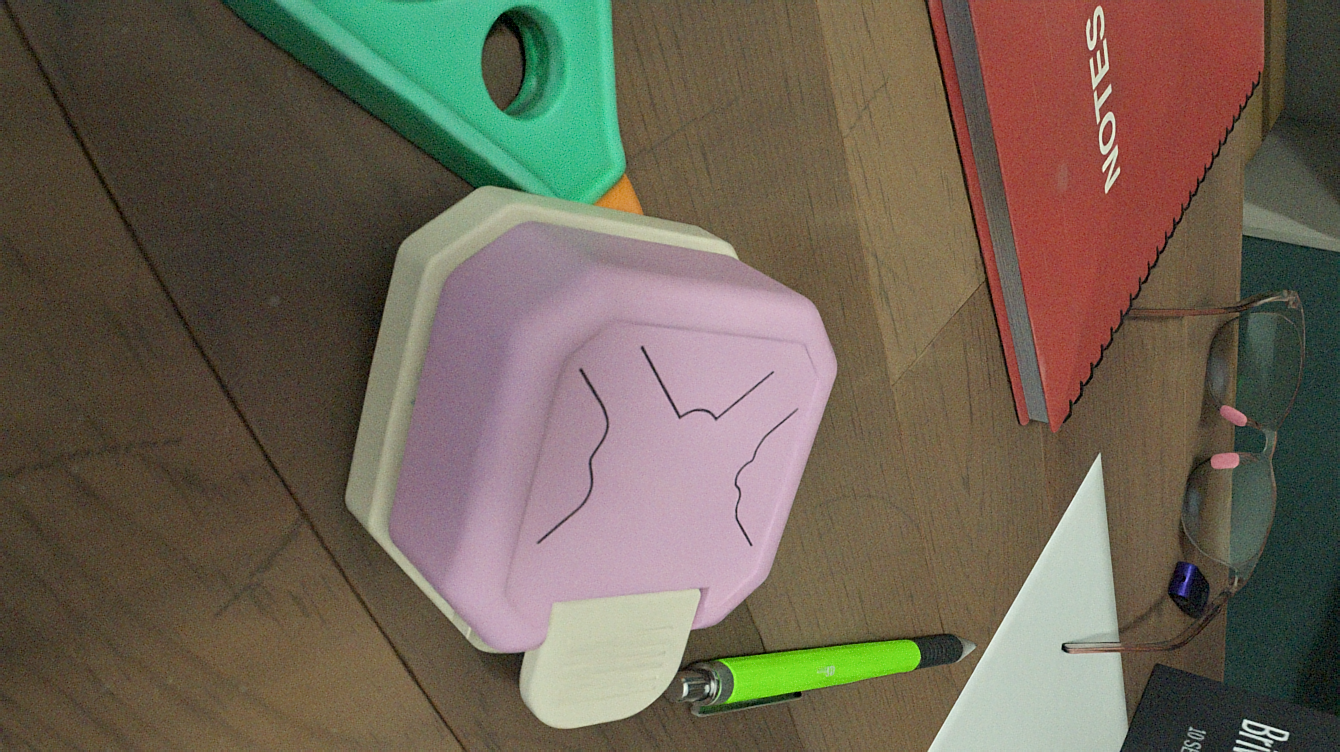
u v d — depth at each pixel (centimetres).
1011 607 38.5
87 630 11.8
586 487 14.2
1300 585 123.3
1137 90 34.3
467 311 13.2
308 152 13.0
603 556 14.9
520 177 14.7
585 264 13.2
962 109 27.2
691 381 14.7
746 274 16.0
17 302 10.3
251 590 13.7
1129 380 44.0
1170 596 57.8
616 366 13.7
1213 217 49.0
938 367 29.8
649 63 18.0
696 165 19.6
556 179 15.5
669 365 14.3
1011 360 33.3
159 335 11.9
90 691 11.9
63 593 11.4
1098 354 36.8
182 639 12.9
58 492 11.1
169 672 12.8
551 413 13.3
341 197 13.6
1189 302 48.8
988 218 29.7
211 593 13.2
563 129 15.4
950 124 27.2
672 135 18.9
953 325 29.9
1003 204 29.1
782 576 25.4
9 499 10.7
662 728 22.6
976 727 38.2
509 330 12.7
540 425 13.2
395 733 16.4
